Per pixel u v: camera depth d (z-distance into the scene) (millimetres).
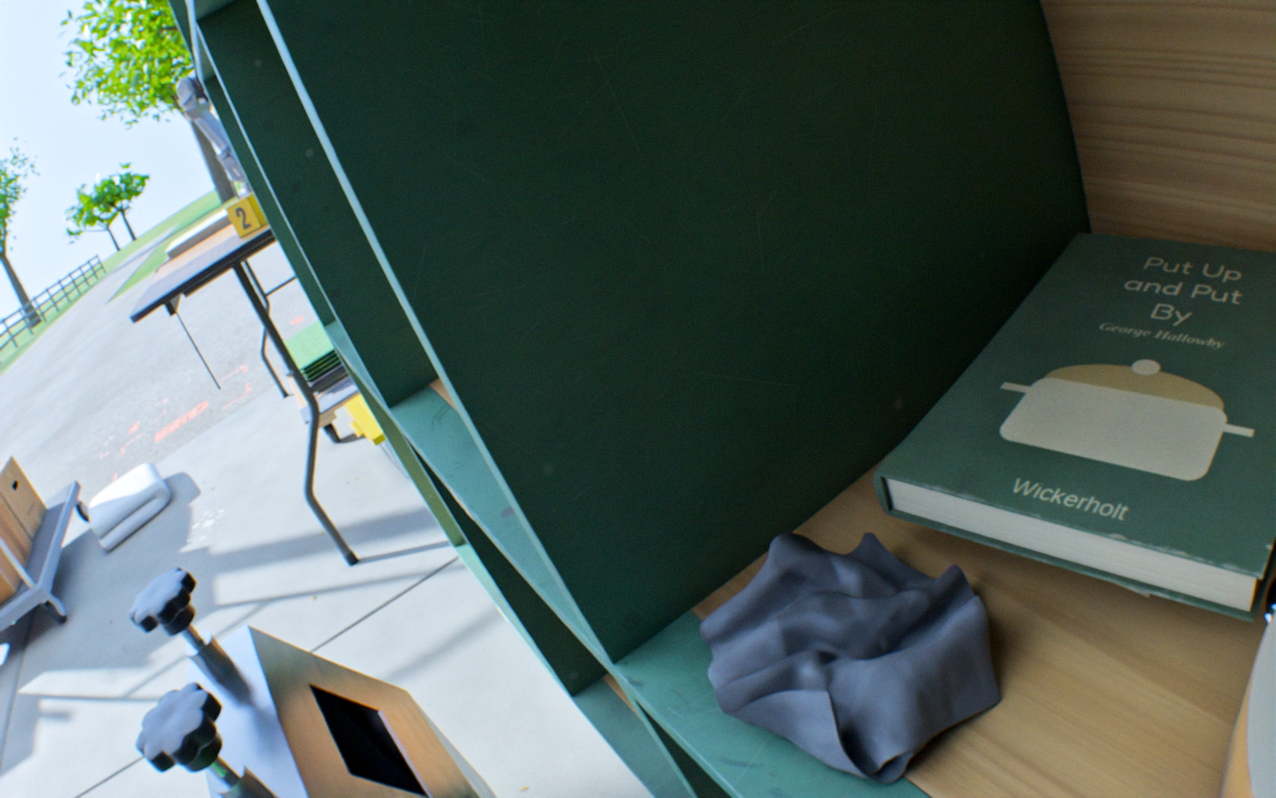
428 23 285
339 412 2635
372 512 1935
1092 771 241
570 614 445
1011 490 311
